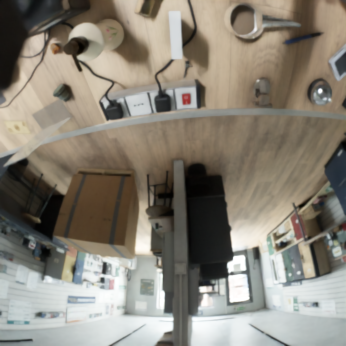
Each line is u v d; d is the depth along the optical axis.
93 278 3.602
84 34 0.174
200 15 0.238
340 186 1.415
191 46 0.297
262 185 2.173
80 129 0.483
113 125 0.477
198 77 0.359
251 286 4.821
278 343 1.366
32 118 0.428
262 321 2.751
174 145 1.627
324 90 0.287
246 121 1.358
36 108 0.401
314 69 0.283
